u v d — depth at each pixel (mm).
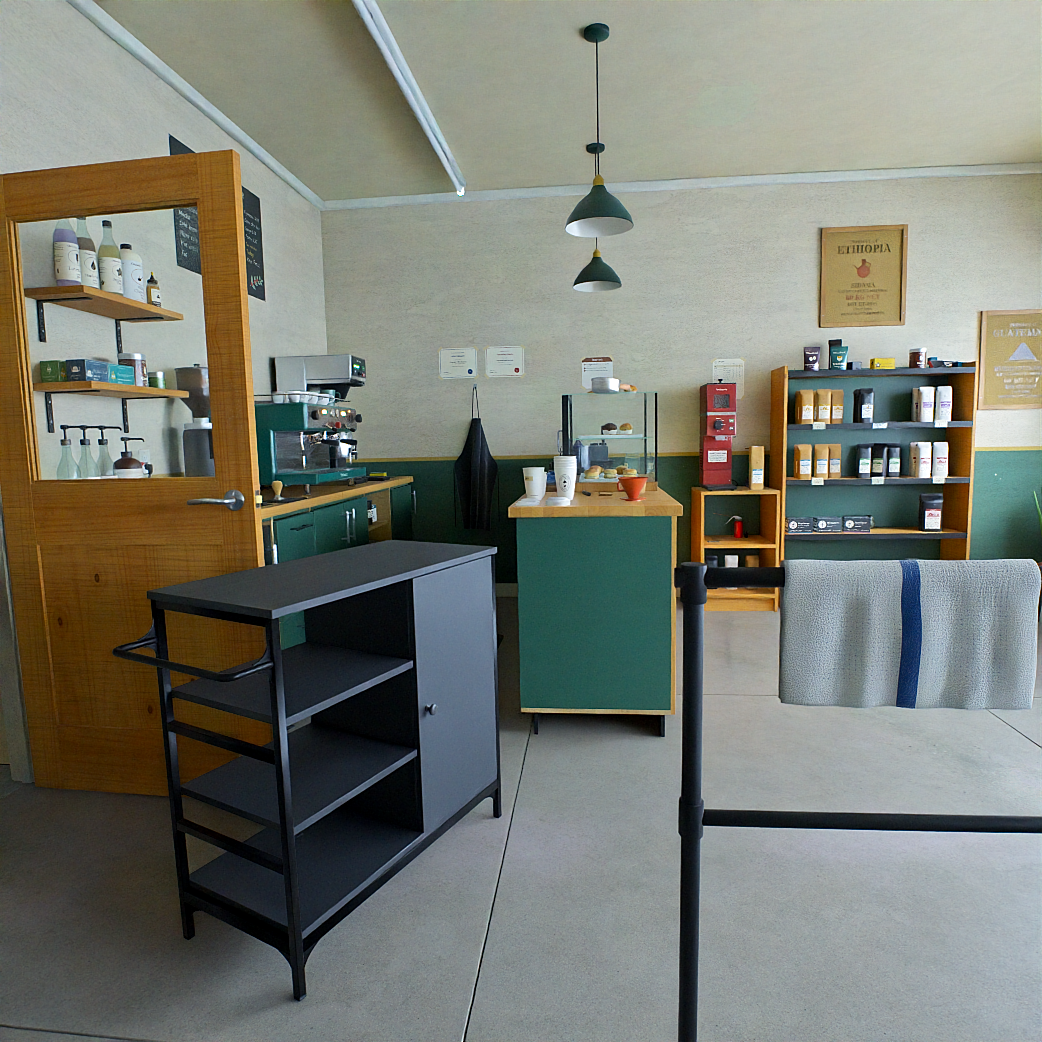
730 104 3581
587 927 1633
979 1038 1289
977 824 1087
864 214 4567
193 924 1619
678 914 1670
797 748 2542
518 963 1524
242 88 3298
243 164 3836
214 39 2882
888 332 4640
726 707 2945
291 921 1406
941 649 1050
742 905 1695
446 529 5123
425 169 4375
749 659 3566
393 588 1736
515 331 4899
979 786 2225
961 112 3685
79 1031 1351
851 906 1677
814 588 1056
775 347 4729
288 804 1381
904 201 4532
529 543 2613
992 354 4576
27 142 2336
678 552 4965
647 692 2634
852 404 4709
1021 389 4582
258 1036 1340
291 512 3110
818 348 4473
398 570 1699
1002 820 1086
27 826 2109
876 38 2976
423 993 1444
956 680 1055
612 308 4811
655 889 1766
